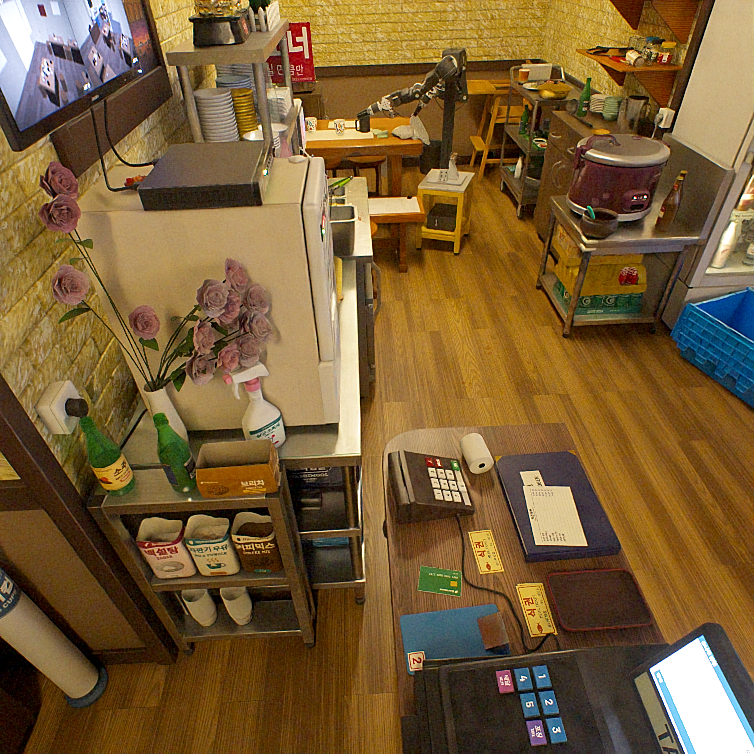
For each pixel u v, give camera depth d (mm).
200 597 1538
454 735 719
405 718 781
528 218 4167
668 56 2661
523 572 1040
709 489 2089
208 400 1216
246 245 967
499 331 2970
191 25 2189
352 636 1678
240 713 1517
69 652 1417
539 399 2522
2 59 688
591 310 2855
